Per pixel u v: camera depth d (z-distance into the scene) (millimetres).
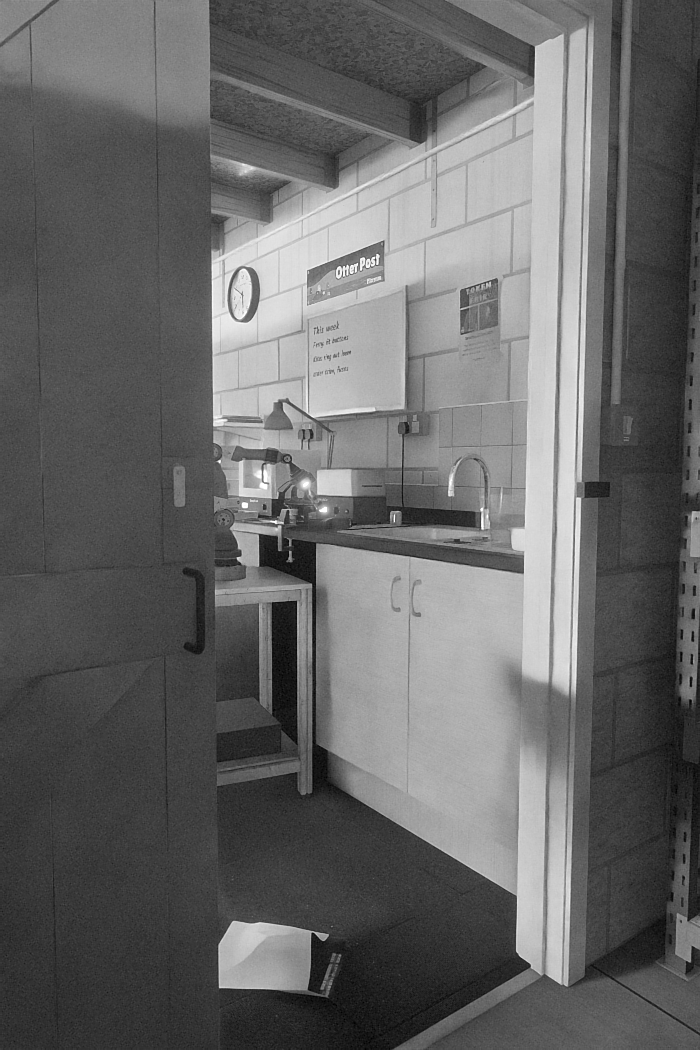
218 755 2453
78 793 927
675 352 1732
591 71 1471
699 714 1614
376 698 2326
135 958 985
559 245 1530
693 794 1620
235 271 4084
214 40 2373
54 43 857
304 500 2804
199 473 997
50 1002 922
